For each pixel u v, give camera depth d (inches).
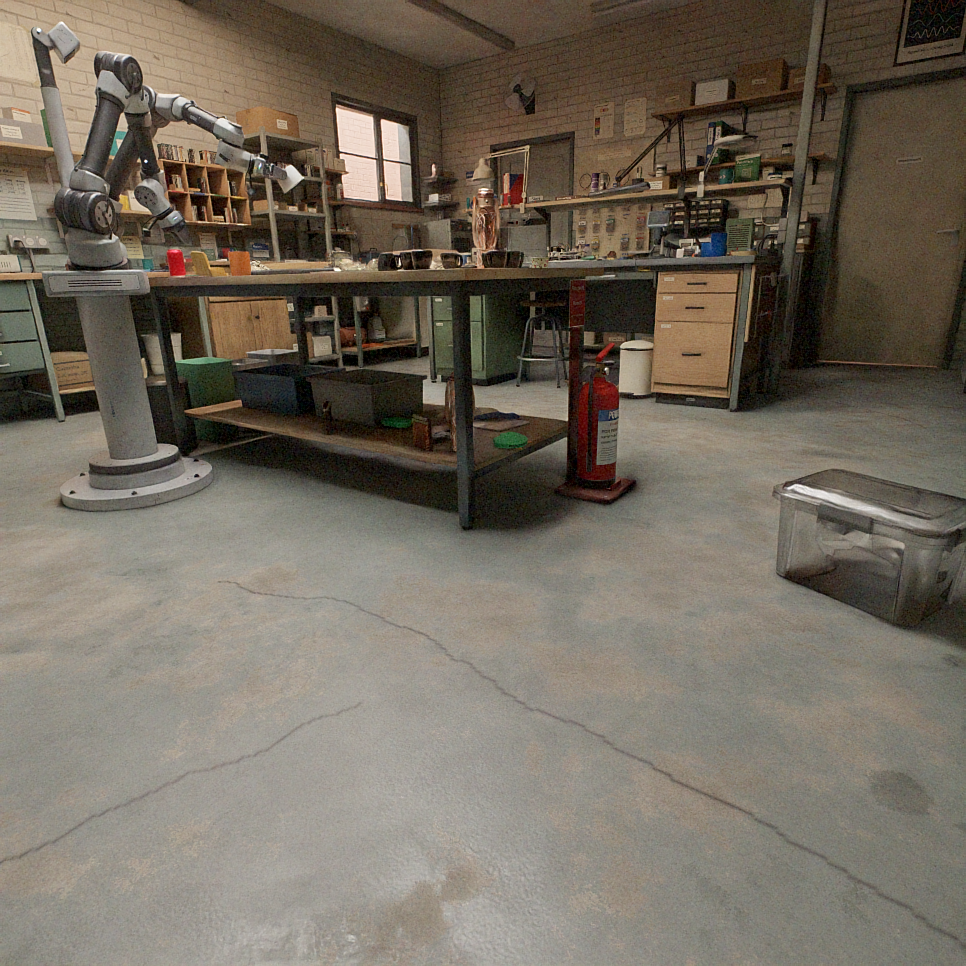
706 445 113.73
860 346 204.22
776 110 197.47
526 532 77.24
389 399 99.66
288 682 49.52
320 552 72.97
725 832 35.40
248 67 193.49
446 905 31.66
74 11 154.15
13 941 30.42
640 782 39.01
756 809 36.86
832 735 42.54
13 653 54.32
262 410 112.76
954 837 34.75
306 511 86.00
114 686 49.54
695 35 204.72
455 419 81.27
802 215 193.74
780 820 36.08
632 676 49.25
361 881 33.03
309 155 210.87
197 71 180.87
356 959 29.25
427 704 46.59
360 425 99.45
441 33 222.47
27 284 135.70
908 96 180.85
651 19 210.88
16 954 29.82
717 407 143.46
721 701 46.15
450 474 100.58
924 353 194.88
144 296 178.92
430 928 30.56
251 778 40.05
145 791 39.22
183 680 50.08
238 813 37.43
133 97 80.91
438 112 265.91
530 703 46.43
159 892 32.69
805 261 189.60
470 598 61.75
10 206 149.93
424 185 266.29
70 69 155.57
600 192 152.38
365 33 220.82
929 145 181.07
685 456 107.30
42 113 148.97
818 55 134.73
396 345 234.41
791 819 36.13
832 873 32.85
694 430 124.61
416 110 255.19
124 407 90.95
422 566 68.83
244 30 190.43
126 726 45.02
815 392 159.71
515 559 69.98
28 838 36.08
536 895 32.06
